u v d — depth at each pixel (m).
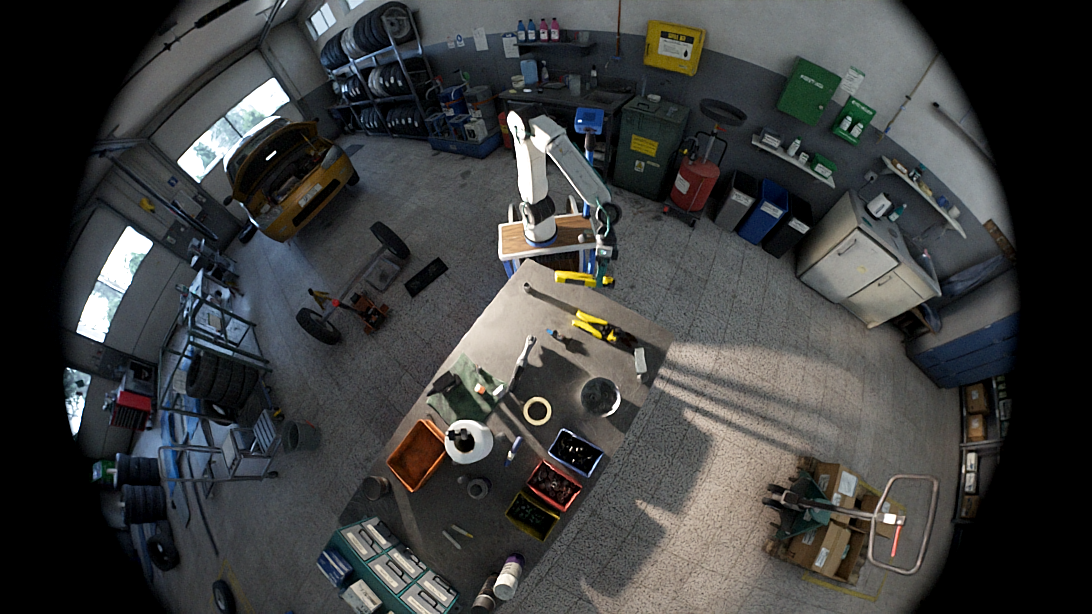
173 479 0.615
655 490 1.388
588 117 0.758
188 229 2.663
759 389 1.553
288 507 1.426
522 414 0.921
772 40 0.872
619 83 1.936
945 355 0.837
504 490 0.806
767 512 1.160
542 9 1.544
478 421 0.922
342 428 1.749
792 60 0.891
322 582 1.131
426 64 2.534
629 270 2.107
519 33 1.771
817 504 0.731
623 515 1.345
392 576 0.537
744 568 1.013
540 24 1.615
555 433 0.880
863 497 0.872
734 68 1.239
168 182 1.867
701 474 1.382
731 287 1.938
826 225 1.550
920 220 0.825
